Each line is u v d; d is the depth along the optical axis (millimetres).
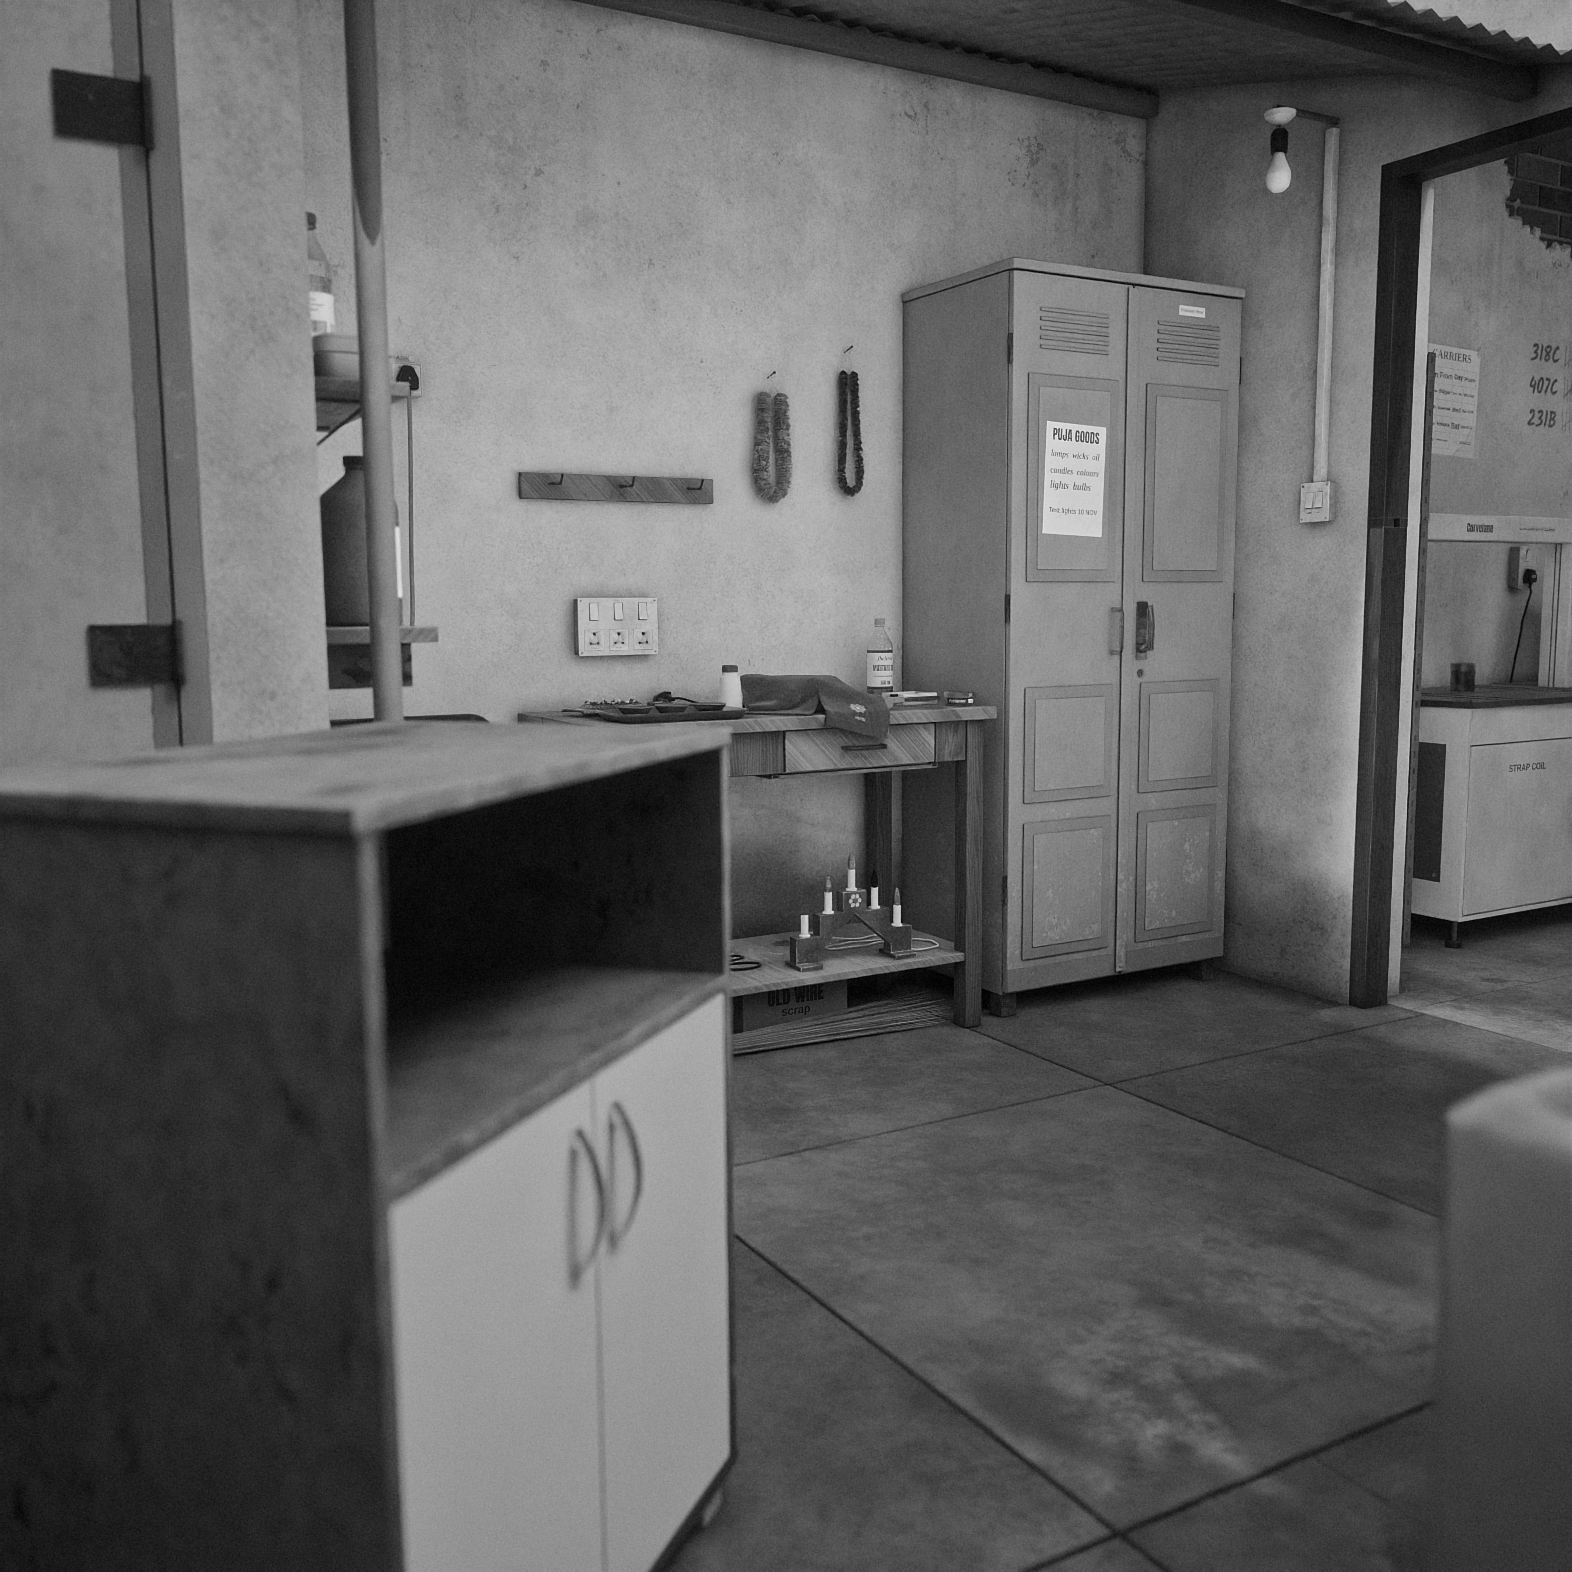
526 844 1724
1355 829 3811
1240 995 3970
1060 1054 3465
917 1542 1667
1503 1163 859
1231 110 4000
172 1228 1118
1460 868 4411
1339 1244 2430
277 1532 1118
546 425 3477
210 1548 1143
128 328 1963
